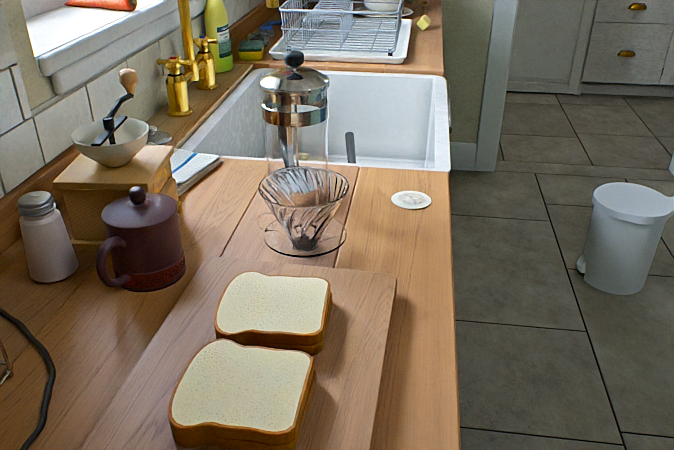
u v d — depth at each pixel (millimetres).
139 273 720
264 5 2022
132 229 688
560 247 2517
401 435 547
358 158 1662
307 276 721
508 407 1763
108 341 657
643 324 2087
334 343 618
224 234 850
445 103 1365
